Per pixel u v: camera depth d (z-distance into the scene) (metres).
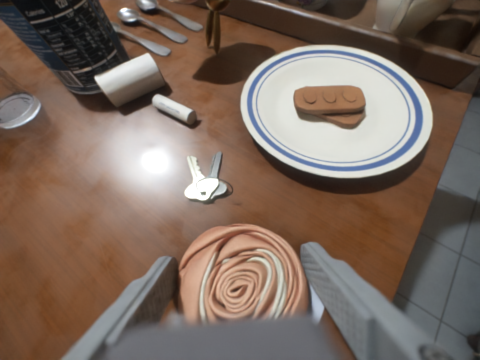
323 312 0.128
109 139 0.201
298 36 0.249
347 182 0.166
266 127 0.177
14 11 0.160
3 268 0.152
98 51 0.204
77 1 0.174
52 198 0.176
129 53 0.262
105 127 0.208
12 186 0.184
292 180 0.170
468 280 0.791
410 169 0.167
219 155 0.182
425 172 0.166
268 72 0.206
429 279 0.800
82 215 0.167
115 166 0.187
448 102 0.196
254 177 0.173
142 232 0.158
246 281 0.116
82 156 0.194
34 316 0.137
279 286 0.113
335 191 0.163
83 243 0.157
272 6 0.241
